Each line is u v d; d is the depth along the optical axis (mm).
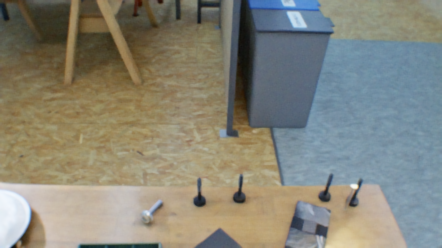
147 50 2636
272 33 1610
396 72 2499
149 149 1815
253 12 1750
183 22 3045
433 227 1475
